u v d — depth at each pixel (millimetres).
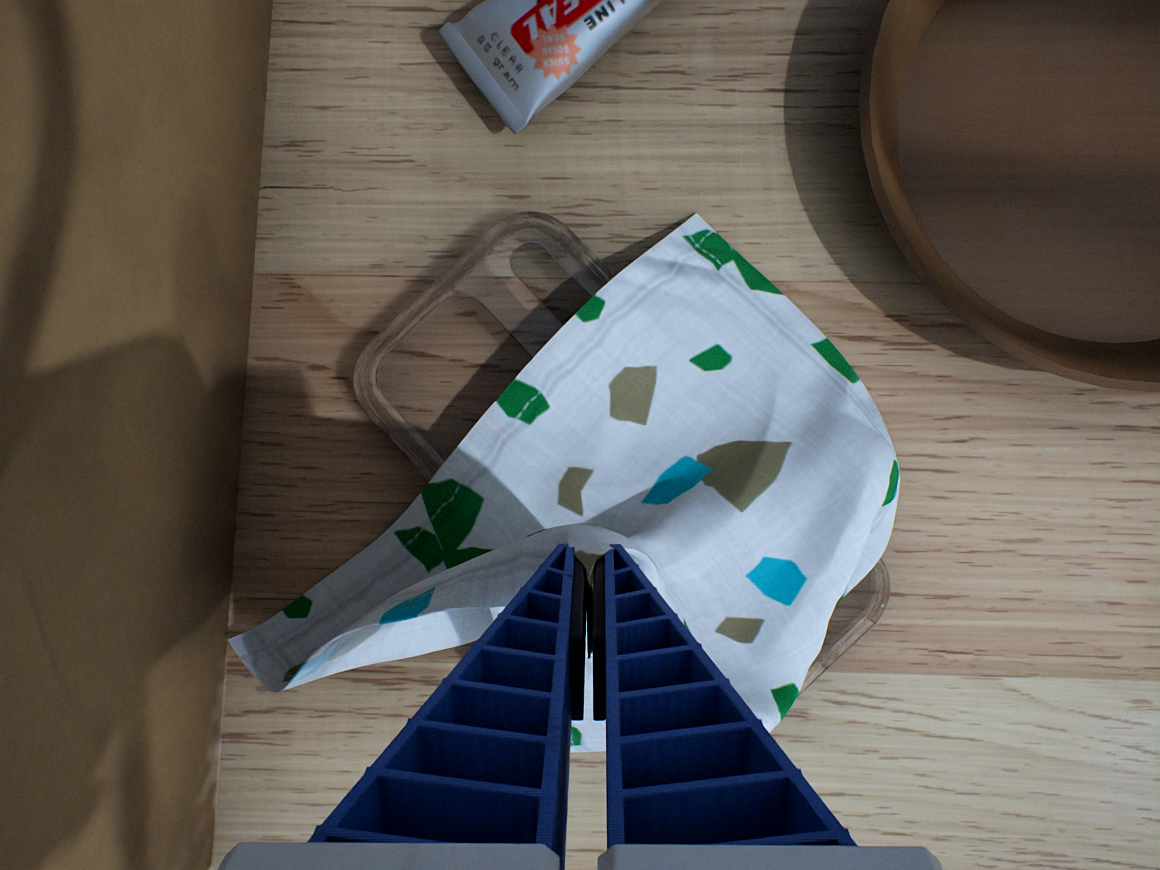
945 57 239
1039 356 218
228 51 223
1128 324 235
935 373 242
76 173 164
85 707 176
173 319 203
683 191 246
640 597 140
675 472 227
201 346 217
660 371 230
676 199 246
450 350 245
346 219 248
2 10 142
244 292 241
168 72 194
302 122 249
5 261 146
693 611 219
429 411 245
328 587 242
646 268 235
